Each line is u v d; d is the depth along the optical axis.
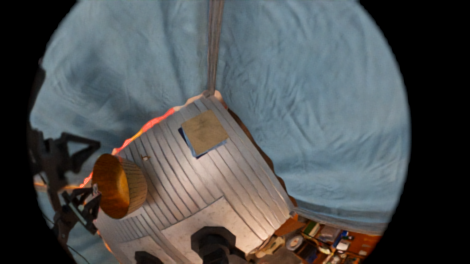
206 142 0.486
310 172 0.256
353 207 0.097
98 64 0.127
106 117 0.260
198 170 0.448
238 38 0.233
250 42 0.211
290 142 0.306
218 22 0.207
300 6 0.059
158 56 0.246
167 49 0.235
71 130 0.141
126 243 0.245
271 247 0.854
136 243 0.264
